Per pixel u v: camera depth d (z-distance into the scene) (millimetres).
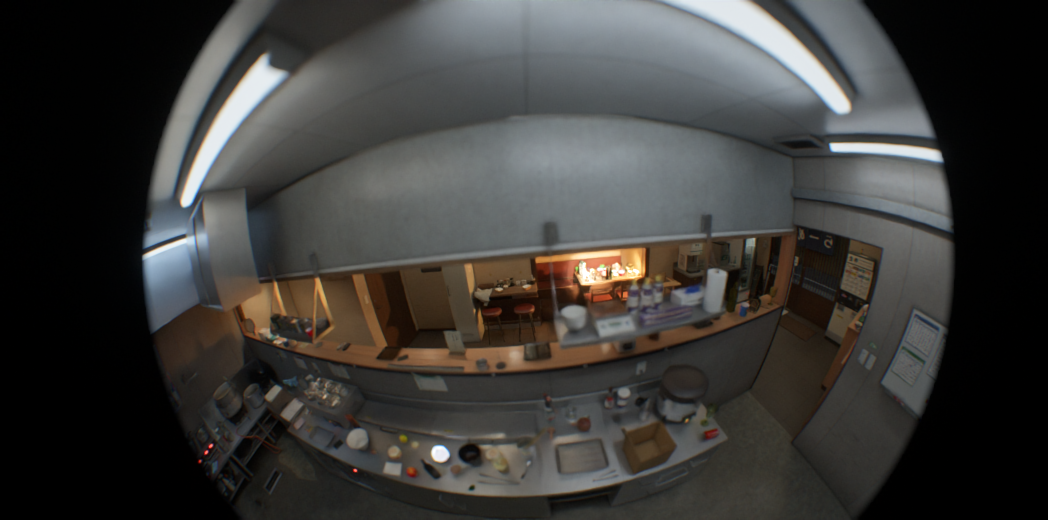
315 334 951
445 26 298
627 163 1106
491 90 682
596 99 828
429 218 1091
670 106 830
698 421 1097
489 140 1024
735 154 1128
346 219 1032
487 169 1060
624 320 1080
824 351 1657
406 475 801
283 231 966
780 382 1680
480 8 266
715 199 1194
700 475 1104
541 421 1349
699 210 1203
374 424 1108
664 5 238
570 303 4934
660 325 1062
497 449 1077
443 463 957
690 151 1109
